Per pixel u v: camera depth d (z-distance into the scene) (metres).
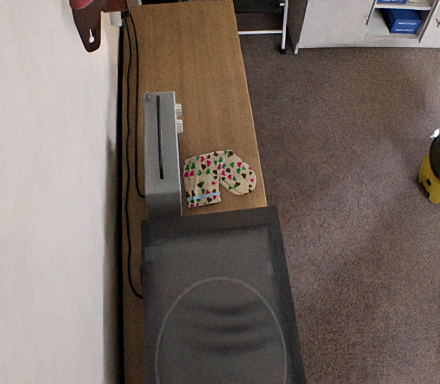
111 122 1.097
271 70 2.387
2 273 0.345
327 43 2.407
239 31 2.356
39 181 0.469
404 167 2.167
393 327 1.783
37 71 0.478
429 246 1.972
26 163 0.427
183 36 1.354
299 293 1.826
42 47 0.500
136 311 0.959
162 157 0.930
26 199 0.421
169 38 1.346
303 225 1.973
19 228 0.395
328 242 1.944
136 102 1.214
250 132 1.205
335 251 1.926
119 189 1.187
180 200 0.963
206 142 1.178
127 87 1.244
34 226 0.441
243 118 1.225
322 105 2.304
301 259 1.897
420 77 2.481
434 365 1.715
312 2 2.167
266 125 2.212
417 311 1.821
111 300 0.921
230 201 1.103
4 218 0.359
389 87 2.414
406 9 2.450
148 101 1.035
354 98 2.349
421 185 2.126
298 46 2.424
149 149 0.974
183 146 1.167
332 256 1.914
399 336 1.766
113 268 0.984
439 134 1.912
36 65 0.474
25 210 0.416
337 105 2.314
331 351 1.722
